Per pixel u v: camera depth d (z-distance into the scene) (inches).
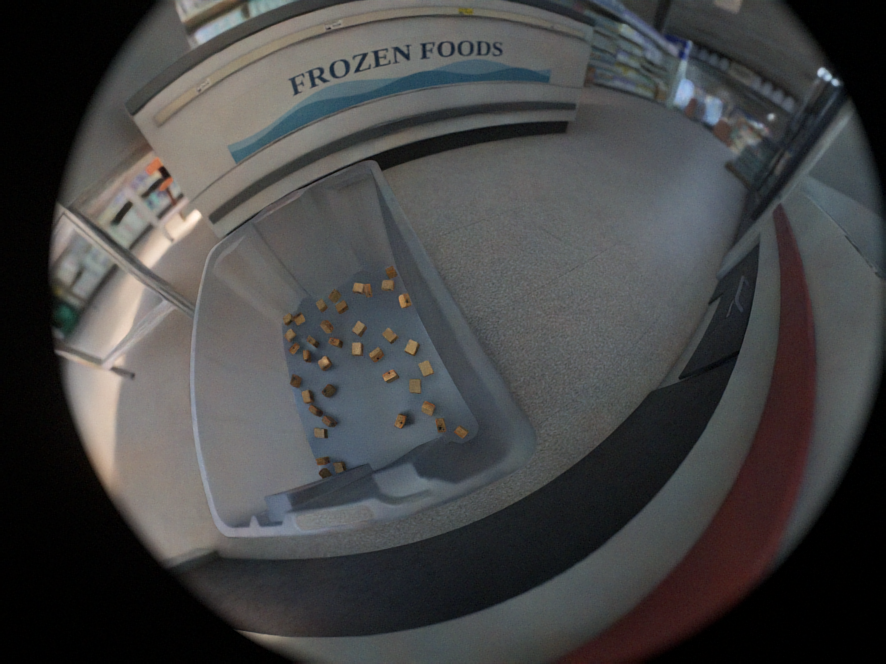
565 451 17.03
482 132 42.58
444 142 40.80
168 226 39.35
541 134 49.24
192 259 28.91
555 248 29.63
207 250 30.18
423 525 12.86
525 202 34.30
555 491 12.98
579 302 25.53
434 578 5.99
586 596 2.00
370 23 16.07
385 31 18.09
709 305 24.84
